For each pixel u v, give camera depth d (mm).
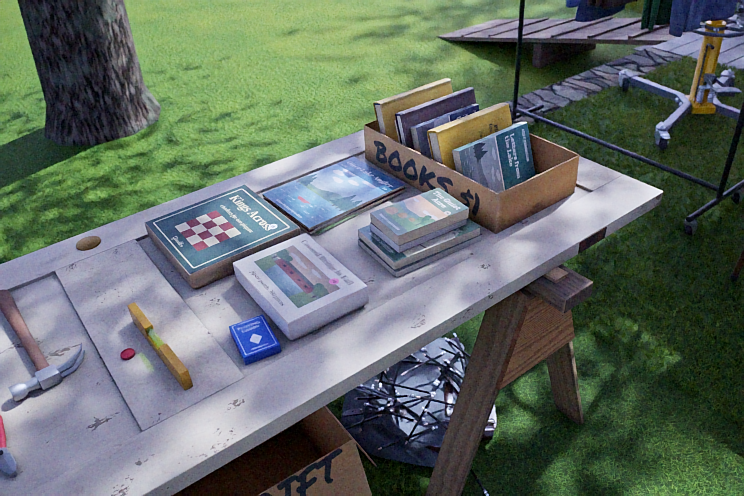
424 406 1847
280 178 1599
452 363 1969
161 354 1060
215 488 1711
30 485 895
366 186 1515
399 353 1090
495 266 1253
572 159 1412
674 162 3069
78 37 4538
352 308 1160
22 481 901
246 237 1319
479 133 1485
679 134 3297
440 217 1279
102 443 952
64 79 4696
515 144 1481
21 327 1153
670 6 2320
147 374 1058
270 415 973
